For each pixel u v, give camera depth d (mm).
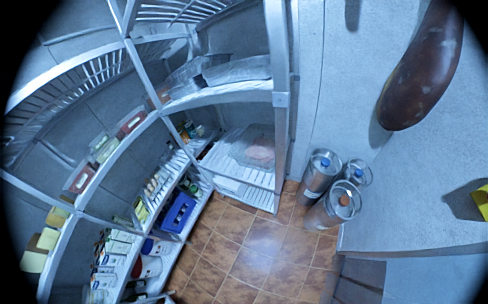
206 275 630
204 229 944
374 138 419
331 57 261
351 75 273
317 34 202
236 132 838
